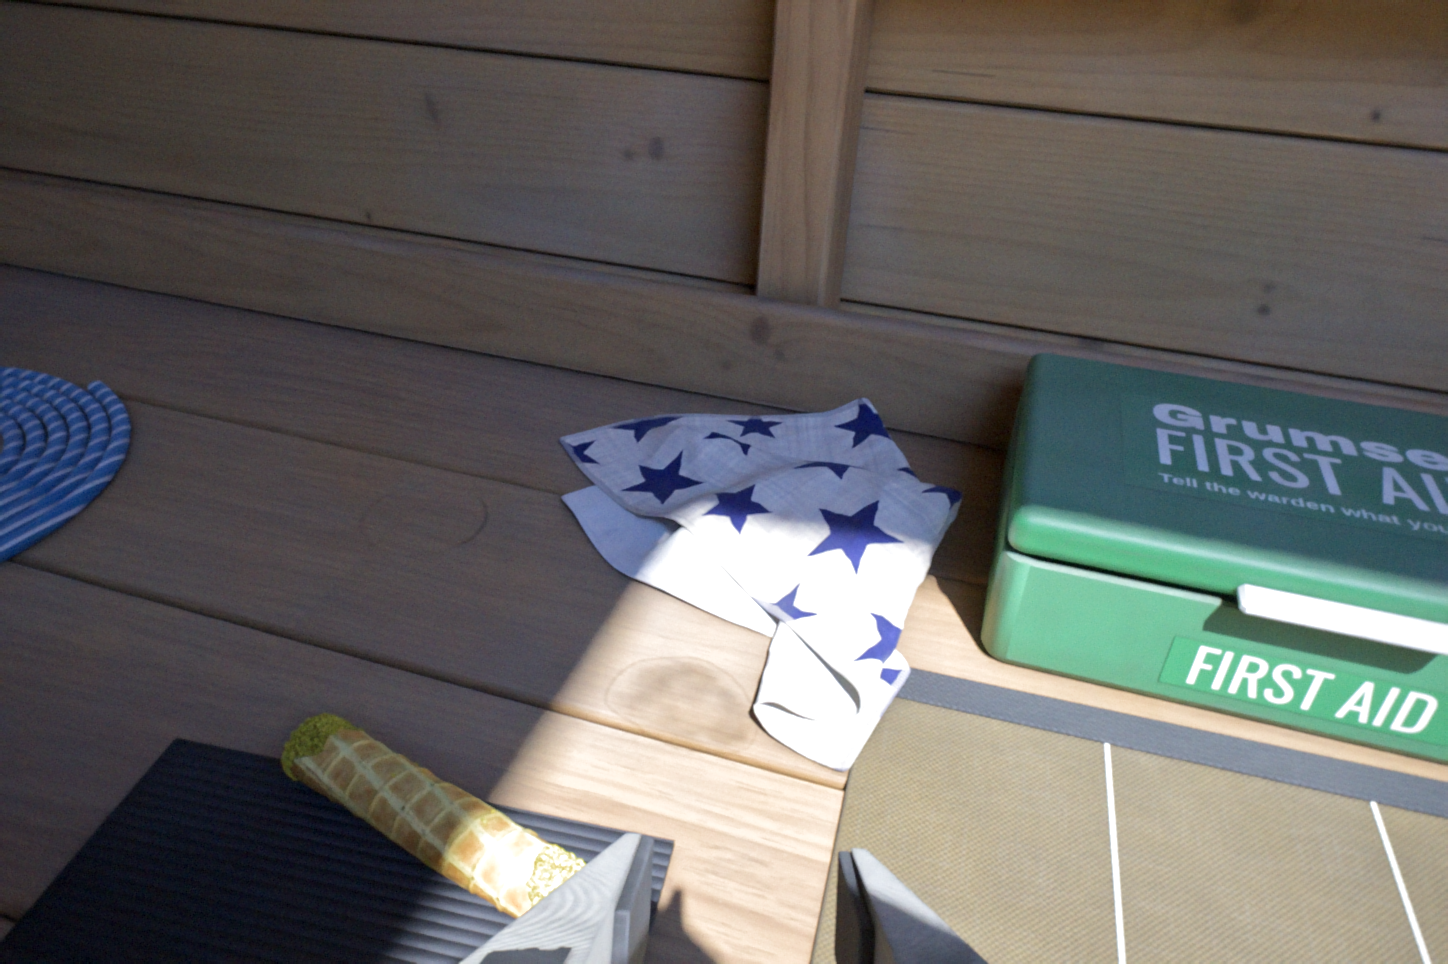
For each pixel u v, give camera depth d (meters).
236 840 0.367
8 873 0.359
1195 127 0.594
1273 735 0.434
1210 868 0.374
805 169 0.600
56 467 0.557
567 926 0.116
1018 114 0.616
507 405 0.652
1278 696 0.427
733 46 0.647
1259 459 0.464
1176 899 0.362
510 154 0.733
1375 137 0.565
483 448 0.607
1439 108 0.549
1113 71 0.588
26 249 0.792
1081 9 0.577
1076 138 0.612
